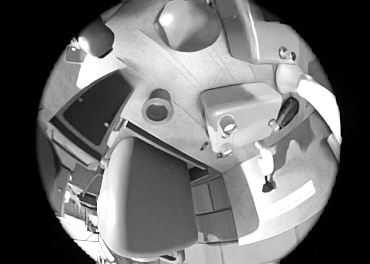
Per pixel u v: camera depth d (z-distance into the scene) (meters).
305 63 0.078
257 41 0.051
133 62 0.096
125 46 0.076
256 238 0.174
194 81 0.129
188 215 0.242
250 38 0.052
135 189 0.184
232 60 0.108
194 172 0.428
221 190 0.535
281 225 0.147
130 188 0.178
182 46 0.060
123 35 0.064
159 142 0.266
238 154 0.298
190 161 0.337
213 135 0.143
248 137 0.152
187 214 0.241
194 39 0.052
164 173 0.269
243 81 0.133
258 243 0.239
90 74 0.085
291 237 0.144
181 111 0.164
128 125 0.208
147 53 0.092
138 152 0.244
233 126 0.107
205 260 0.316
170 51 0.095
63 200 1.188
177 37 0.051
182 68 0.113
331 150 0.103
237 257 0.245
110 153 0.314
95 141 0.053
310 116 0.199
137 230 0.128
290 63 0.061
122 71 0.101
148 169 0.236
